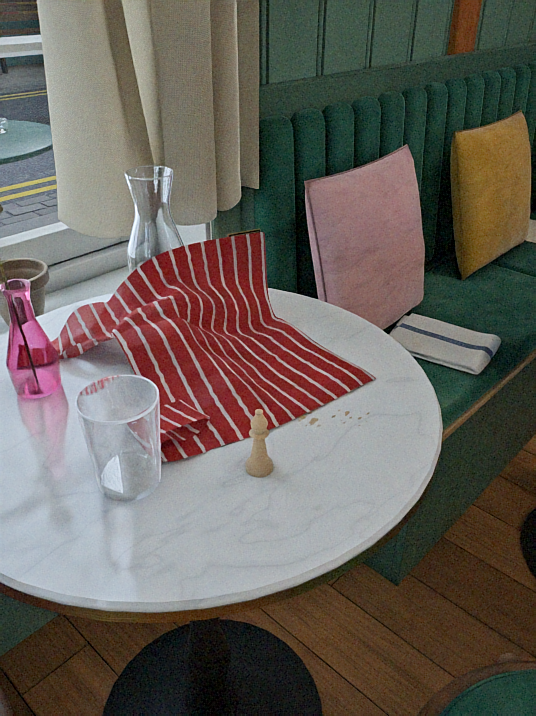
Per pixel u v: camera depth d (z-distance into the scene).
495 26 1.786
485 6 1.707
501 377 1.317
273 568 0.521
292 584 0.512
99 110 0.851
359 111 1.332
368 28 1.388
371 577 1.406
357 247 1.217
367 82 1.348
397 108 1.412
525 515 1.568
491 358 1.317
